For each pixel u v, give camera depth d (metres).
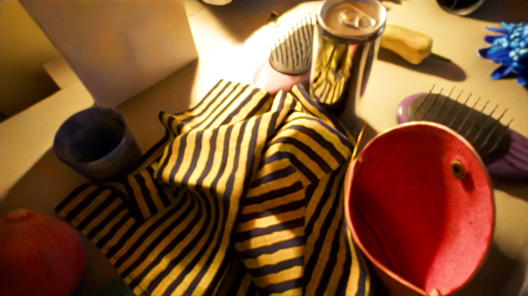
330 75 0.290
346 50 0.263
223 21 0.472
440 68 0.408
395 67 0.413
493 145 0.325
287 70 0.391
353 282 0.275
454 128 0.340
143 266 0.300
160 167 0.315
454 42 0.428
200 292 0.274
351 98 0.311
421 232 0.248
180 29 0.393
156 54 0.394
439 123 0.344
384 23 0.263
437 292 0.214
